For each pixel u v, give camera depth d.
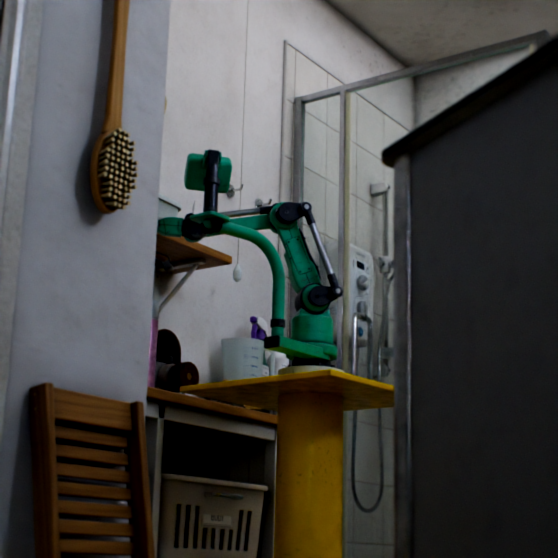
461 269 0.941
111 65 1.573
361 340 3.519
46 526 1.312
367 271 3.606
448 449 0.921
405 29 4.018
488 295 0.899
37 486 1.337
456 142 0.978
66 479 1.425
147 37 1.690
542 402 0.815
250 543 2.485
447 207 0.976
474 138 0.951
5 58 1.419
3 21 1.428
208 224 2.068
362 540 3.545
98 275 1.527
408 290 1.014
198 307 2.991
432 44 4.127
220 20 3.265
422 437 0.962
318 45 3.748
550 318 0.820
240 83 3.311
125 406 1.505
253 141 3.330
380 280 3.886
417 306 1.001
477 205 0.932
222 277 3.103
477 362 0.900
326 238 3.606
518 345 0.852
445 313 0.955
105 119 1.549
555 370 0.806
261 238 2.149
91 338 1.498
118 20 1.592
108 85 1.566
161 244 2.649
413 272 1.016
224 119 3.215
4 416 1.351
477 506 0.872
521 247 0.866
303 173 3.479
